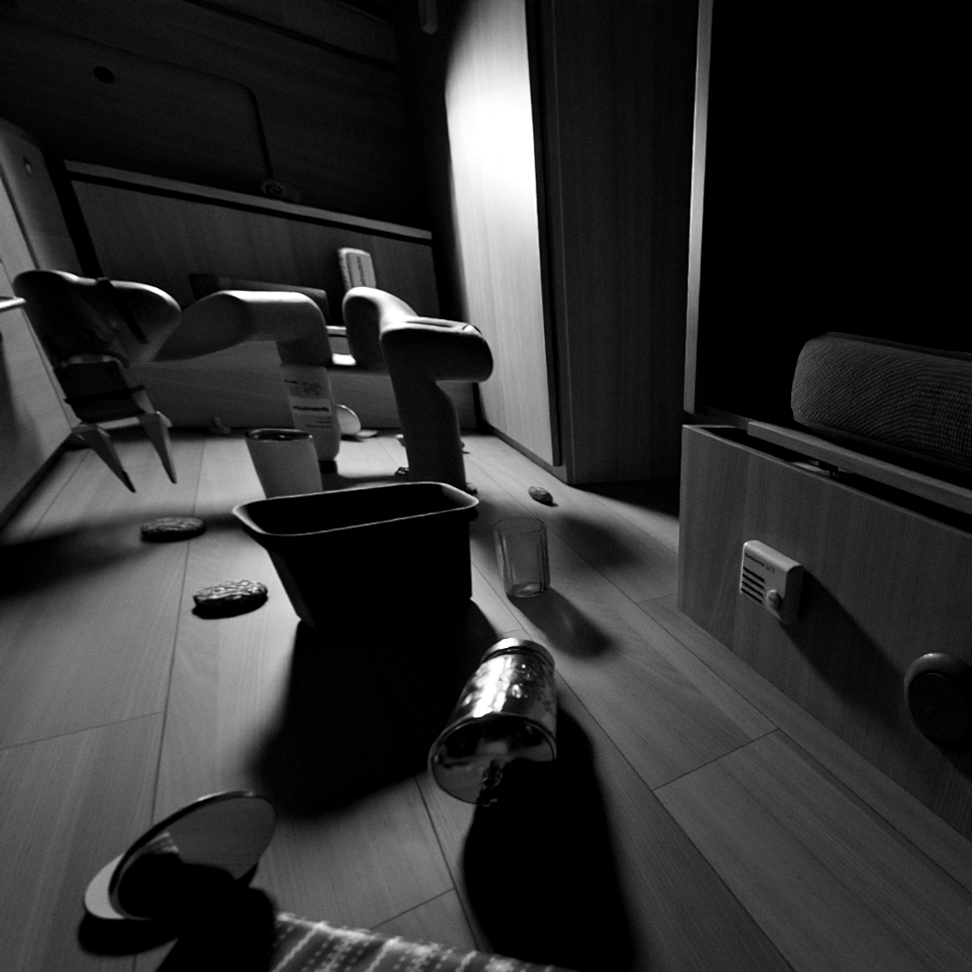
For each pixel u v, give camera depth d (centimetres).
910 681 47.9
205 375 118.8
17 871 33.5
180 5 125.9
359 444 129.0
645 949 35.8
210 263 129.0
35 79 118.2
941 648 46.2
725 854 43.3
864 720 55.1
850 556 51.7
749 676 66.4
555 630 68.9
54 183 115.5
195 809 31.4
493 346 136.5
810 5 47.2
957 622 44.4
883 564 48.9
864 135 56.4
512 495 112.5
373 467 115.3
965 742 45.0
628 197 109.5
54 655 51.0
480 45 105.0
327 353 107.5
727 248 58.4
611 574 86.0
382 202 164.9
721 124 54.0
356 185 159.5
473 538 90.3
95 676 49.5
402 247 152.4
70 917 31.8
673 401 135.0
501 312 127.1
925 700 46.7
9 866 33.7
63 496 81.3
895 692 51.2
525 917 36.4
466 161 123.7
